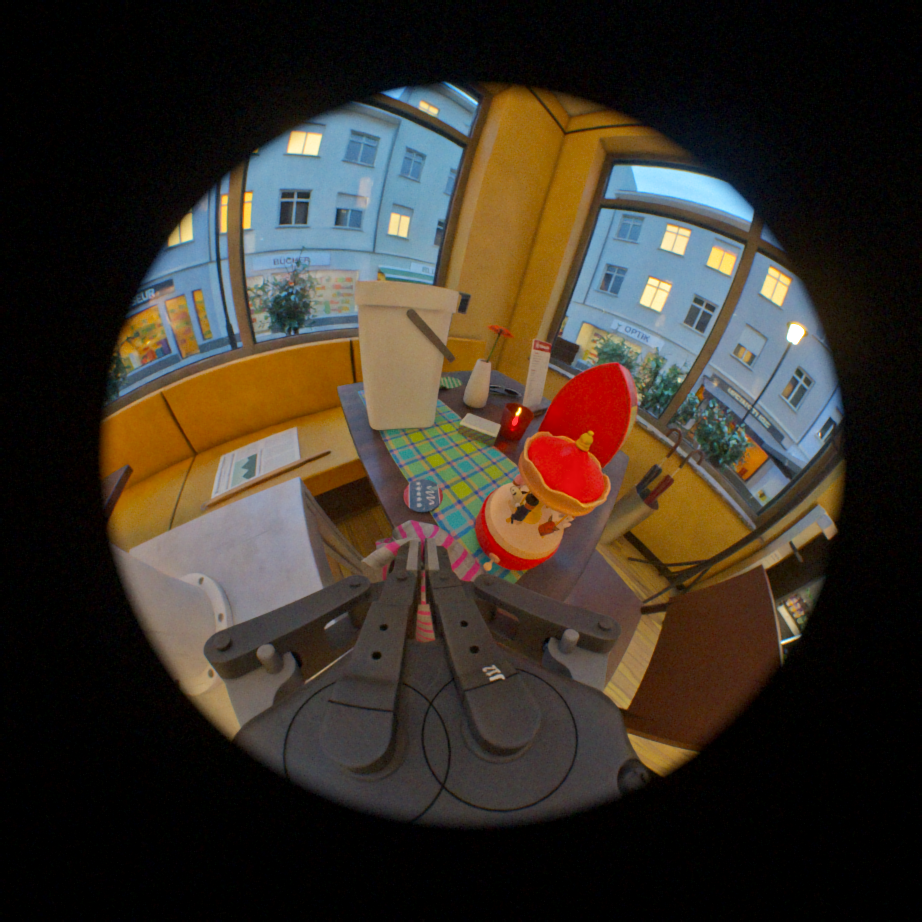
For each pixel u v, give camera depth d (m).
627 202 0.376
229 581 0.080
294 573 0.121
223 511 0.120
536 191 0.551
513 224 0.717
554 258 0.854
